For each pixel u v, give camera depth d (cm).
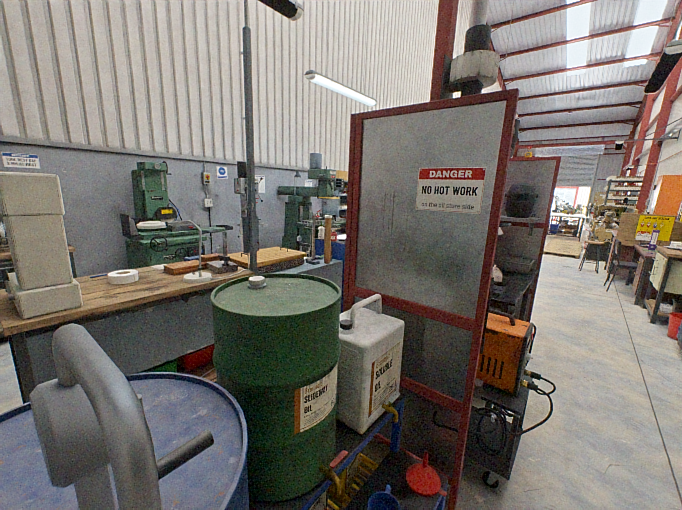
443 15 178.5
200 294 197.5
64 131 333.3
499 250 299.5
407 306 135.9
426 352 134.9
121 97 364.3
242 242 223.6
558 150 1927.9
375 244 143.3
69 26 322.8
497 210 107.1
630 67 1335.4
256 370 77.2
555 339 326.9
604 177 1842.8
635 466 174.6
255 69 493.8
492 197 107.6
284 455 83.6
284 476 85.2
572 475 167.5
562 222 1418.5
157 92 392.4
